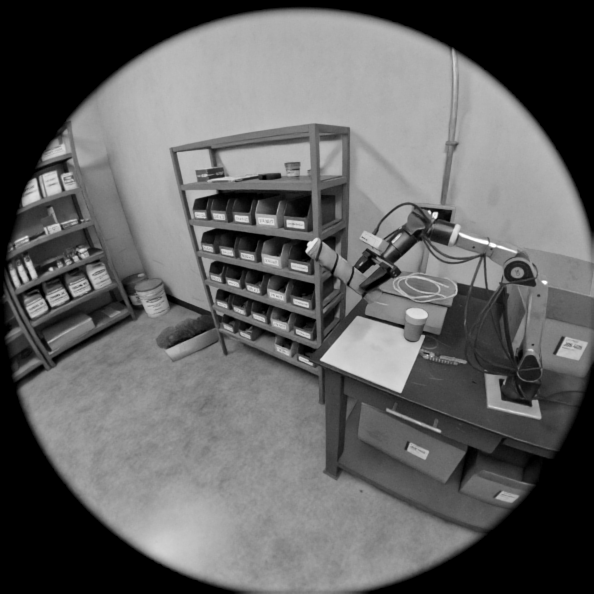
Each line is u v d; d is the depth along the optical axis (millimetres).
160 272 2949
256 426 1635
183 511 1194
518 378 638
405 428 1066
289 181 1137
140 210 2571
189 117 1635
